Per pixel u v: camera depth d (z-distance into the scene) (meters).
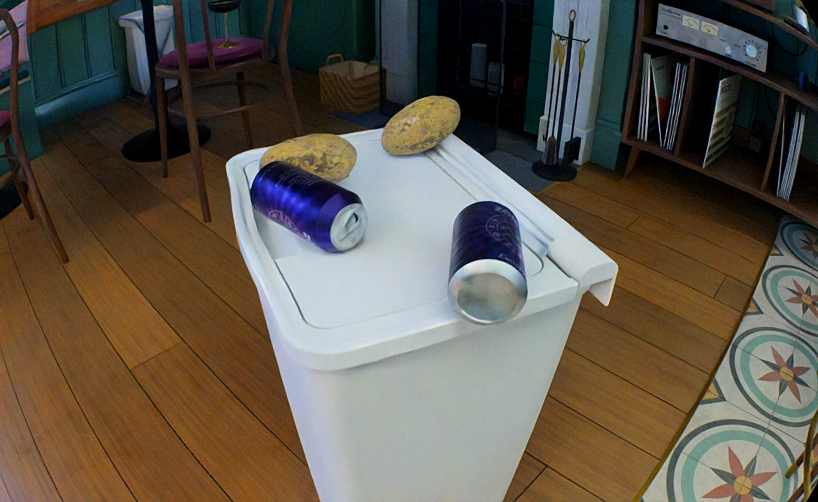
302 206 0.493
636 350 1.196
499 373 0.515
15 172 1.330
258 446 0.981
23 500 0.777
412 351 0.444
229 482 0.909
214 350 1.195
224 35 3.191
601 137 1.979
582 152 1.992
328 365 0.408
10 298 1.315
